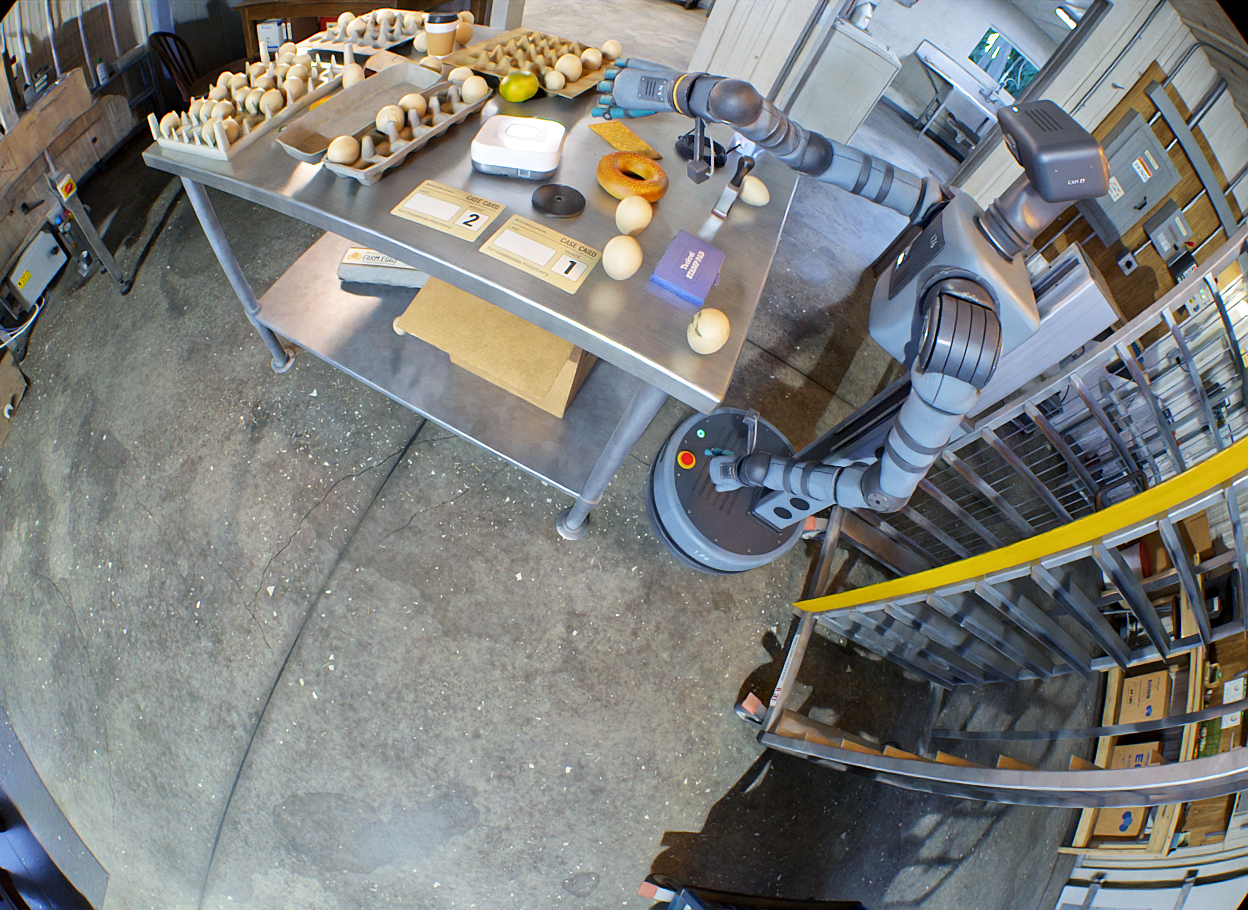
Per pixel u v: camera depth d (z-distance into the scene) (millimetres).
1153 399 467
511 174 533
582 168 584
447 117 542
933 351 408
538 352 765
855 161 566
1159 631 439
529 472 1048
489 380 1085
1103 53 504
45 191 510
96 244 838
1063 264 393
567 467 1061
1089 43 521
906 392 719
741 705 1137
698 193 623
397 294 1114
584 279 503
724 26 1366
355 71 522
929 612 891
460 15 674
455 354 744
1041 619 664
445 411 1036
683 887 824
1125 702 1401
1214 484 230
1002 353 450
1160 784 153
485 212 509
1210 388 972
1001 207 383
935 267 458
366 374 1018
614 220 554
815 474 723
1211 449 1277
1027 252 1525
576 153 596
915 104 3807
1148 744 1056
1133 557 1755
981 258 390
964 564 663
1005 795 706
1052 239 1347
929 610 911
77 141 540
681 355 497
